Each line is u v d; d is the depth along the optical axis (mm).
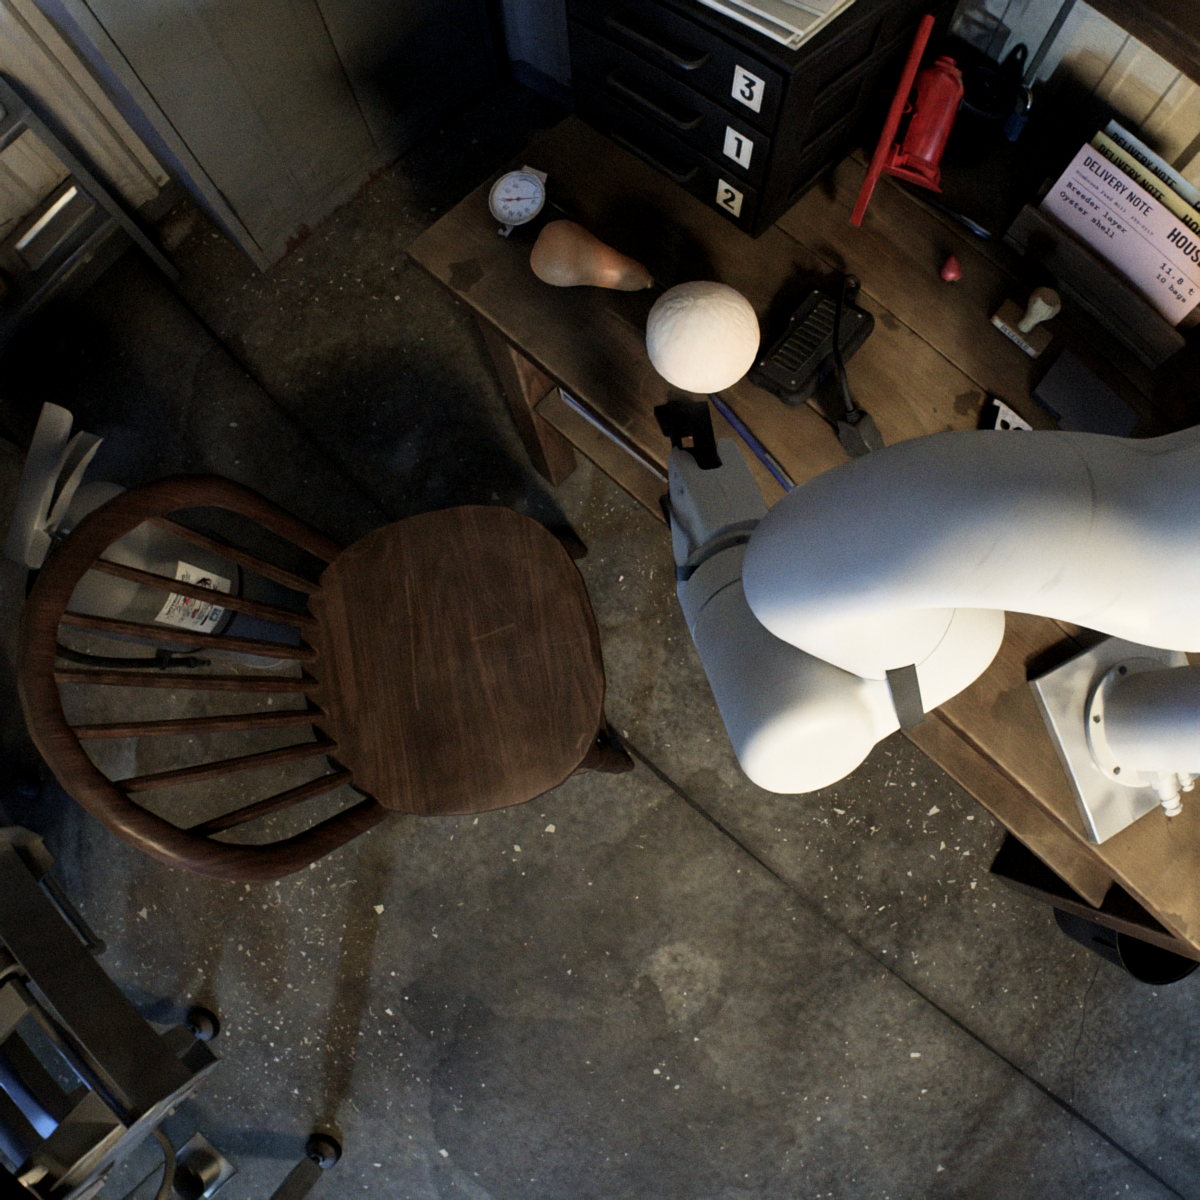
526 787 959
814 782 382
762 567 331
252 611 874
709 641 422
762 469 726
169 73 1053
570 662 997
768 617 329
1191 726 512
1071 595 245
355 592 1022
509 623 1014
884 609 280
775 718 359
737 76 588
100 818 564
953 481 268
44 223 1331
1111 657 667
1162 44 663
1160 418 746
